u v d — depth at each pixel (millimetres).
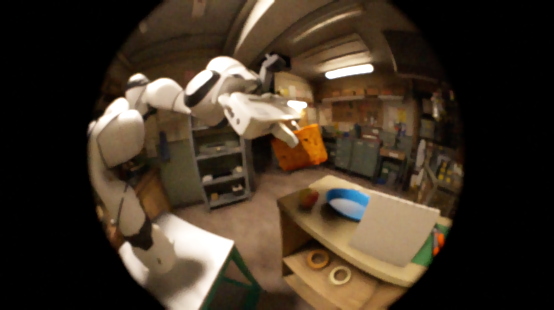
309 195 311
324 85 3108
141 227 93
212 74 195
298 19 460
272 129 202
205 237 261
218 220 1304
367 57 1239
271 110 194
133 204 96
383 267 80
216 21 629
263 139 5601
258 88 215
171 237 205
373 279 182
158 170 1055
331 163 3266
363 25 528
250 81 202
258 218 1403
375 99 1955
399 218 106
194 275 124
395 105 1549
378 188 1692
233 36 900
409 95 1145
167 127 1153
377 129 2098
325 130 3311
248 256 841
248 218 1397
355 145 2225
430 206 334
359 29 641
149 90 203
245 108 144
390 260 81
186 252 184
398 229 100
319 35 1044
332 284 258
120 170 476
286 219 406
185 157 1386
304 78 2972
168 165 1241
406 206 101
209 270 156
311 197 308
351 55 1338
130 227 60
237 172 1717
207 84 195
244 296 305
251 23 533
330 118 3232
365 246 144
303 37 1094
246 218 1395
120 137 69
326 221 266
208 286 108
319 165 3069
